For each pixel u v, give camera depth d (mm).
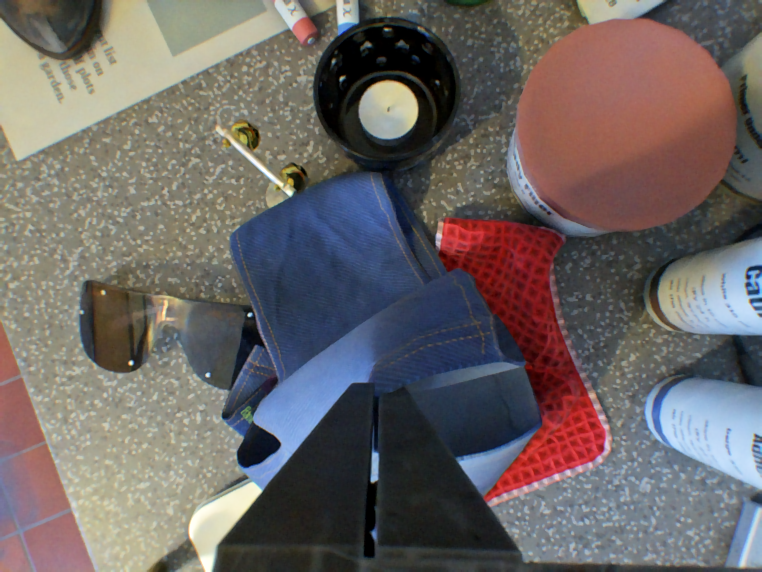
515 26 421
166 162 425
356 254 400
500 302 393
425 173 418
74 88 429
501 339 280
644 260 409
